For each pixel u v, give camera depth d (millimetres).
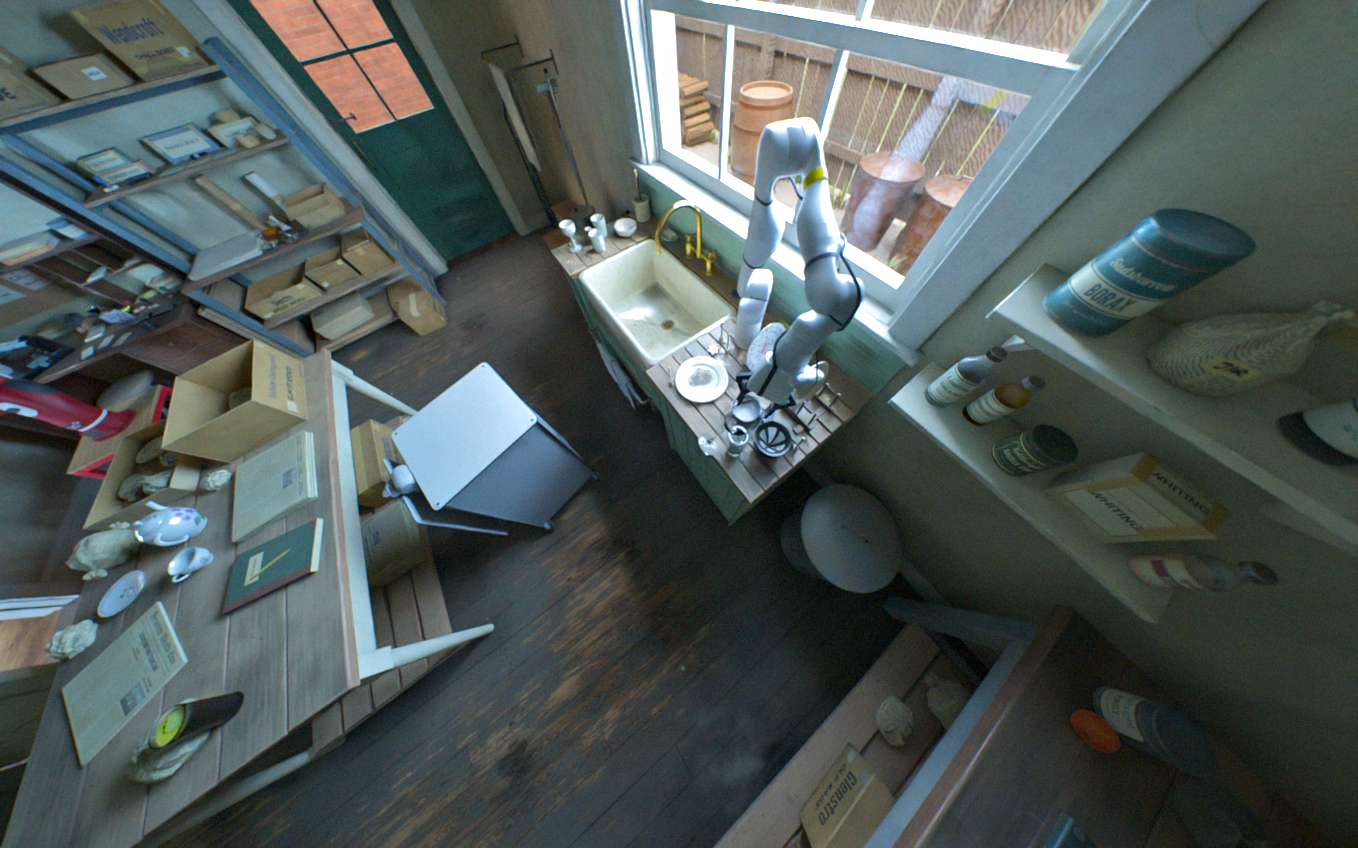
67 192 1582
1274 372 335
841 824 883
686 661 1423
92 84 1334
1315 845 532
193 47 1437
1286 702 560
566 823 1180
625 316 1706
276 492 1101
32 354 1729
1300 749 576
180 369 1958
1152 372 414
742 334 1132
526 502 1425
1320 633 481
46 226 1608
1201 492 480
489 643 1500
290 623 914
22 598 1550
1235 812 540
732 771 1229
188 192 1823
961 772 622
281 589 964
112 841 696
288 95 1801
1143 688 658
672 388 1131
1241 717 634
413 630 1388
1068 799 587
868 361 999
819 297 503
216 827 1215
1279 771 624
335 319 2421
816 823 941
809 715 1299
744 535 1684
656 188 1510
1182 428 379
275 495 1095
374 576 1416
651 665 1423
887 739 1077
